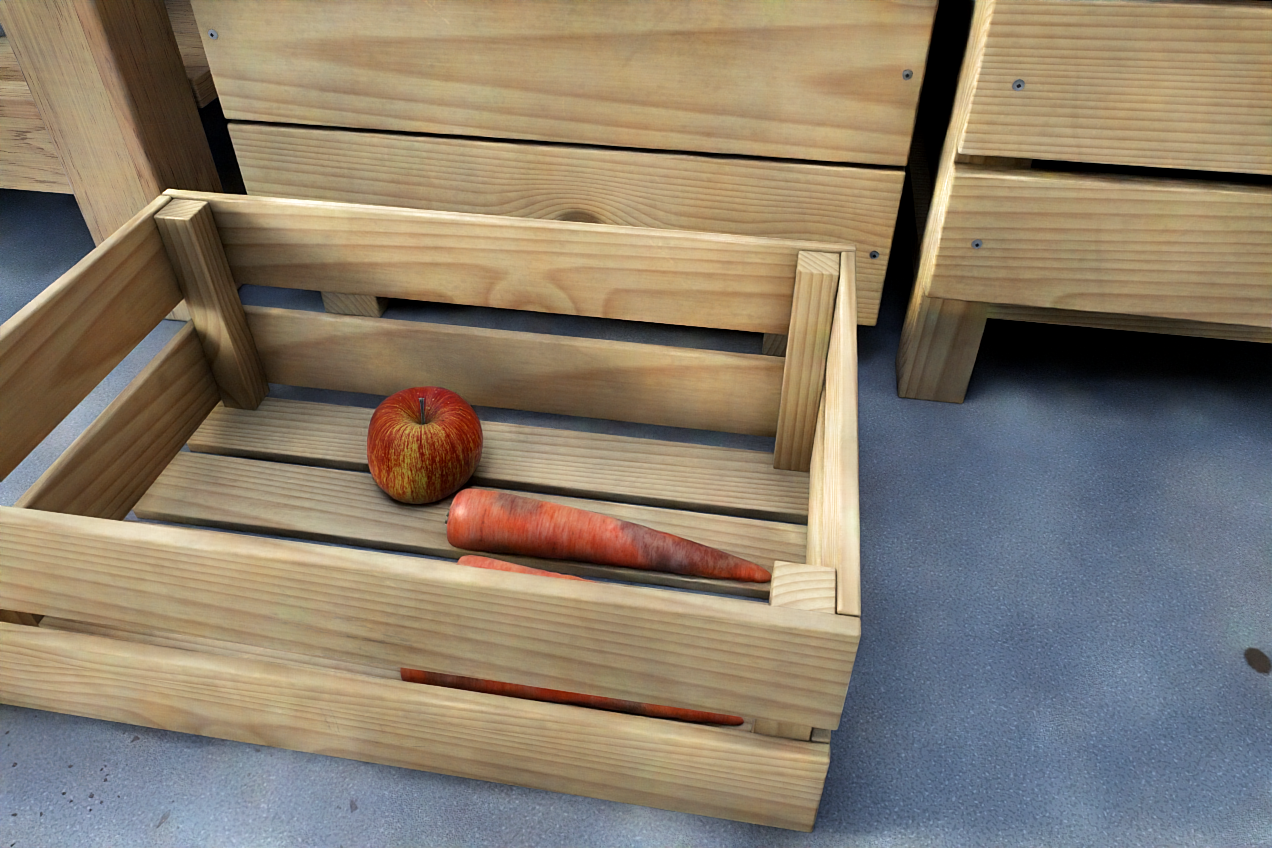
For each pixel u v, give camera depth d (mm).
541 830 410
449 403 543
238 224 550
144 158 622
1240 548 536
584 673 346
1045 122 491
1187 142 486
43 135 646
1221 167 491
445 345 583
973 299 564
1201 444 604
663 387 576
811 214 590
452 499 554
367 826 411
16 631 403
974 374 661
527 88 568
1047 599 507
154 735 445
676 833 409
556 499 554
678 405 583
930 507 561
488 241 529
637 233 511
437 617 339
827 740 364
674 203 600
